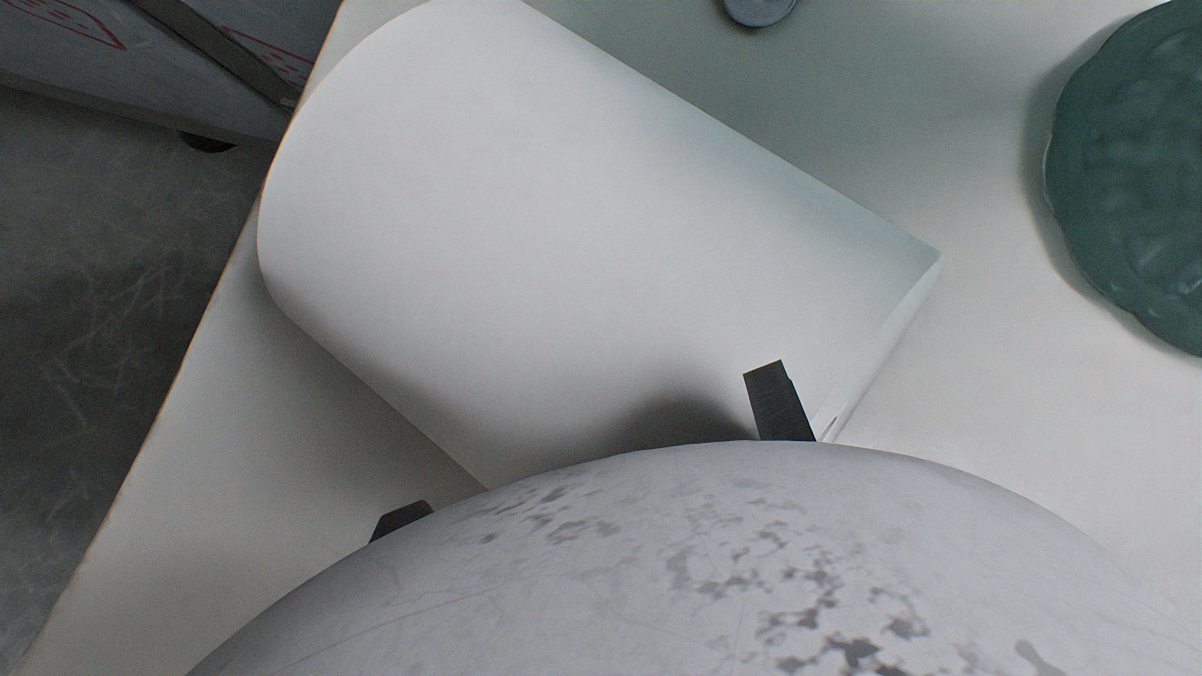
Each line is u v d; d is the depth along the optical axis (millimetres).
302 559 167
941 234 158
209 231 1039
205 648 166
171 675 166
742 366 90
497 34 117
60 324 1044
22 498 986
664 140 107
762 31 178
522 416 99
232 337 184
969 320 153
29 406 1019
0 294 1072
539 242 99
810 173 167
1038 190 157
